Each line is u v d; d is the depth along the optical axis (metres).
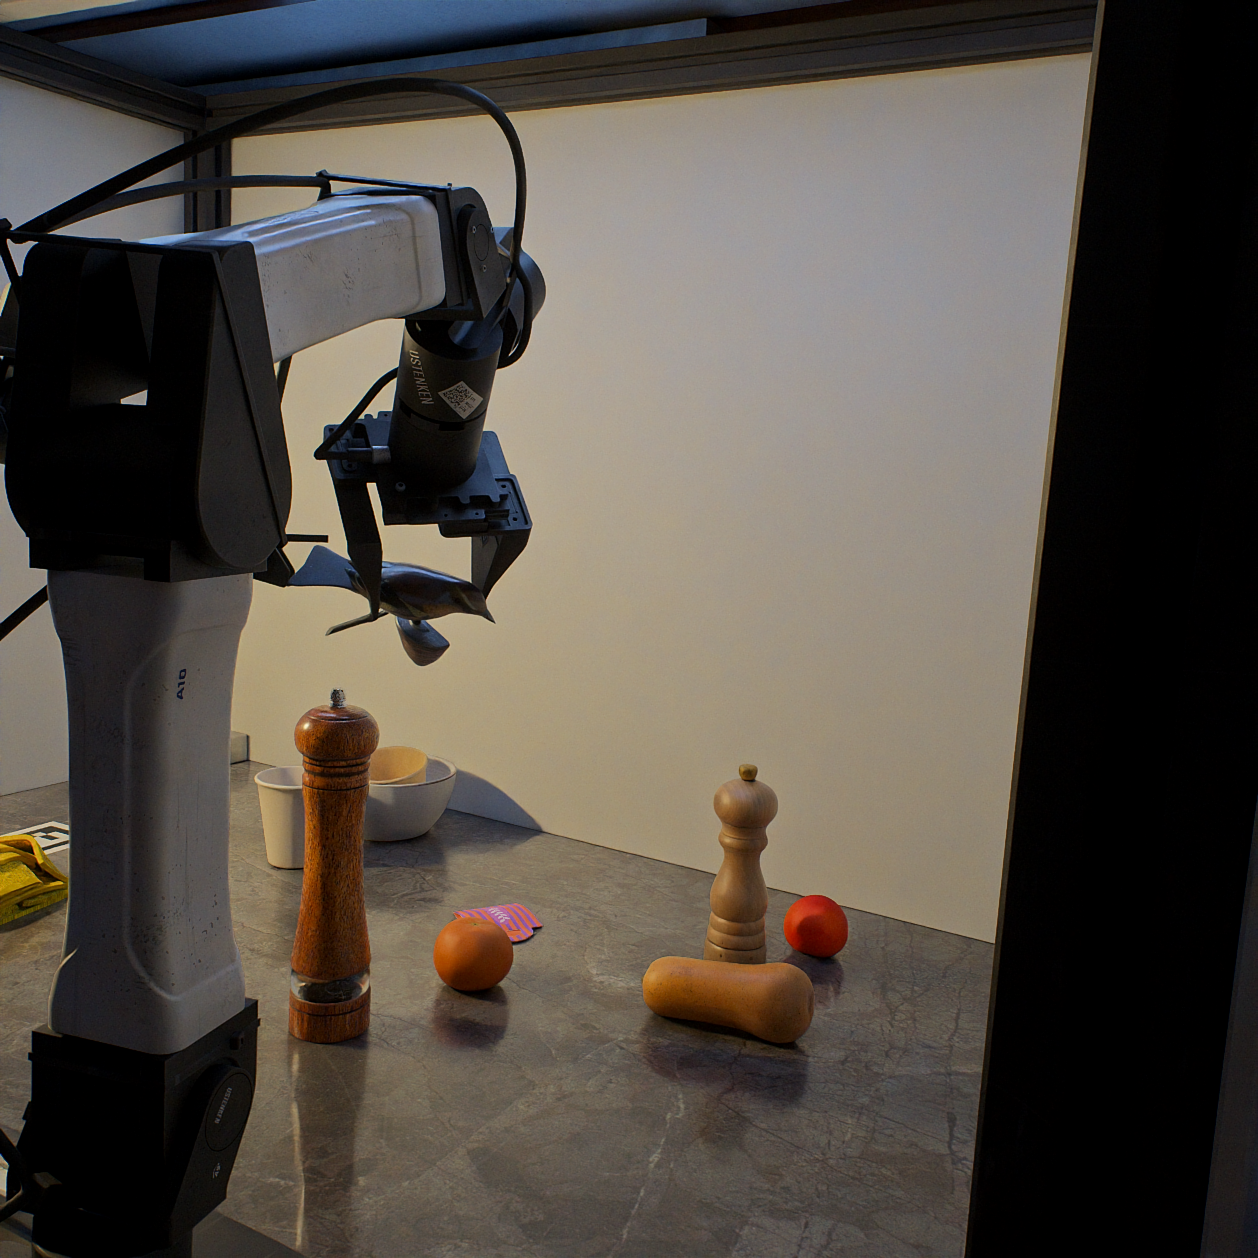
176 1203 0.509
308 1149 0.776
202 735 0.520
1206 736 0.213
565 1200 0.739
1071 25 1.024
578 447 1.348
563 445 1.358
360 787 0.898
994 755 1.153
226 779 0.539
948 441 1.146
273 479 0.511
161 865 0.505
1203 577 0.211
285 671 1.605
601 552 1.346
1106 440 0.216
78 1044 0.530
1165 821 0.218
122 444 0.481
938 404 1.147
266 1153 0.770
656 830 1.346
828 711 1.232
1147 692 0.226
